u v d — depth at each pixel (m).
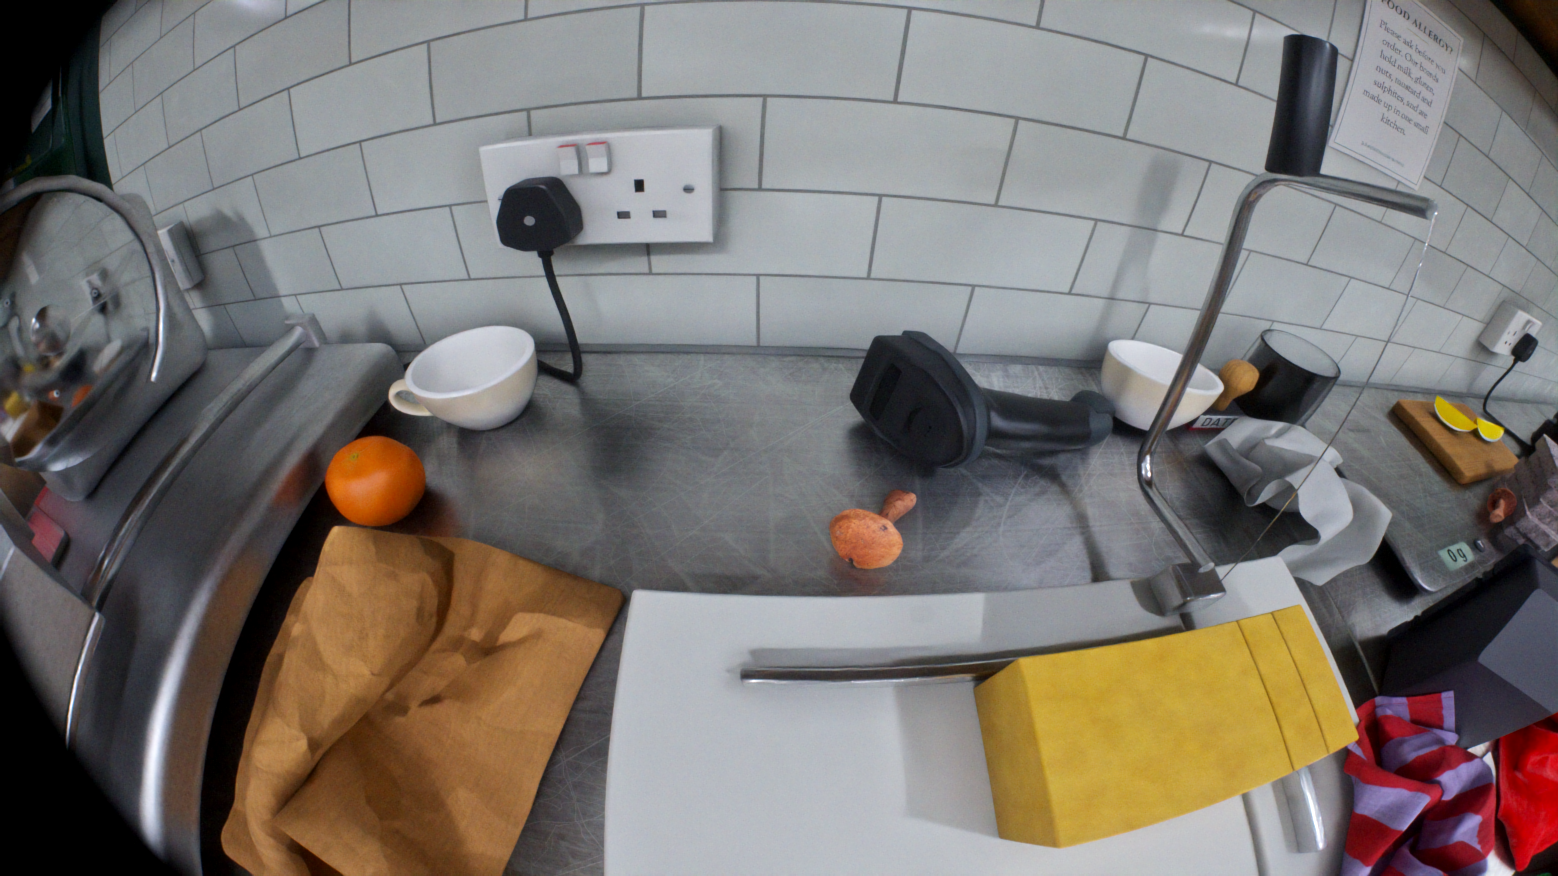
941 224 0.347
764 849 0.121
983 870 0.116
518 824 0.118
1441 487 0.315
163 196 0.184
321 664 0.104
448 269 0.333
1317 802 0.110
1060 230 0.352
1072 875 0.110
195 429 0.160
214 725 0.083
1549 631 0.095
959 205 0.336
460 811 0.114
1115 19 0.229
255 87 0.162
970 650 0.203
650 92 0.259
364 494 0.205
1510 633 0.112
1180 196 0.329
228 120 0.170
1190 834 0.119
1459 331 0.436
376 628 0.131
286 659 0.100
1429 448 0.390
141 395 0.158
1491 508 0.307
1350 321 0.422
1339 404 0.443
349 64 0.186
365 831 0.070
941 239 0.356
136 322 0.139
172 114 0.129
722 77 0.258
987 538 0.281
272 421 0.209
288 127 0.203
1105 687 0.141
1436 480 0.323
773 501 0.291
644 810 0.127
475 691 0.160
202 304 0.291
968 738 0.167
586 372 0.372
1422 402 0.448
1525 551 0.129
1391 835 0.072
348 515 0.204
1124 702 0.136
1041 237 0.356
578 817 0.130
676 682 0.178
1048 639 0.208
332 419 0.234
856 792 0.145
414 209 0.289
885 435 0.330
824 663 0.193
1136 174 0.317
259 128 0.191
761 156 0.302
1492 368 0.499
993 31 0.241
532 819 0.123
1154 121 0.285
